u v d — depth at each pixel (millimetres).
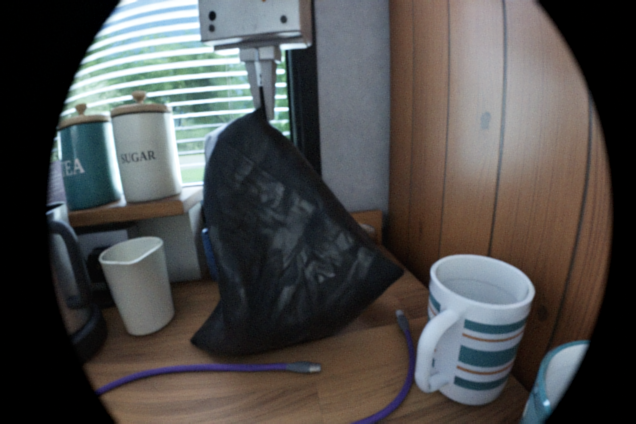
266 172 245
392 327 290
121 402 192
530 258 213
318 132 457
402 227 467
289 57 441
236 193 234
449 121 310
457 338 180
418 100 375
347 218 256
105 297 356
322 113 454
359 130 475
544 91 181
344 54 436
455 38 277
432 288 203
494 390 181
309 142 458
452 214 323
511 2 192
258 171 243
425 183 379
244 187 238
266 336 238
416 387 214
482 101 252
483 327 166
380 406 200
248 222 236
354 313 261
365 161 492
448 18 283
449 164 320
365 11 425
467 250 300
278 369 236
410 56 381
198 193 406
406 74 400
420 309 317
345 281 252
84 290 206
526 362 217
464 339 176
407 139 420
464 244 304
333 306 255
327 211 248
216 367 237
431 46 325
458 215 311
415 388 213
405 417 189
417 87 373
